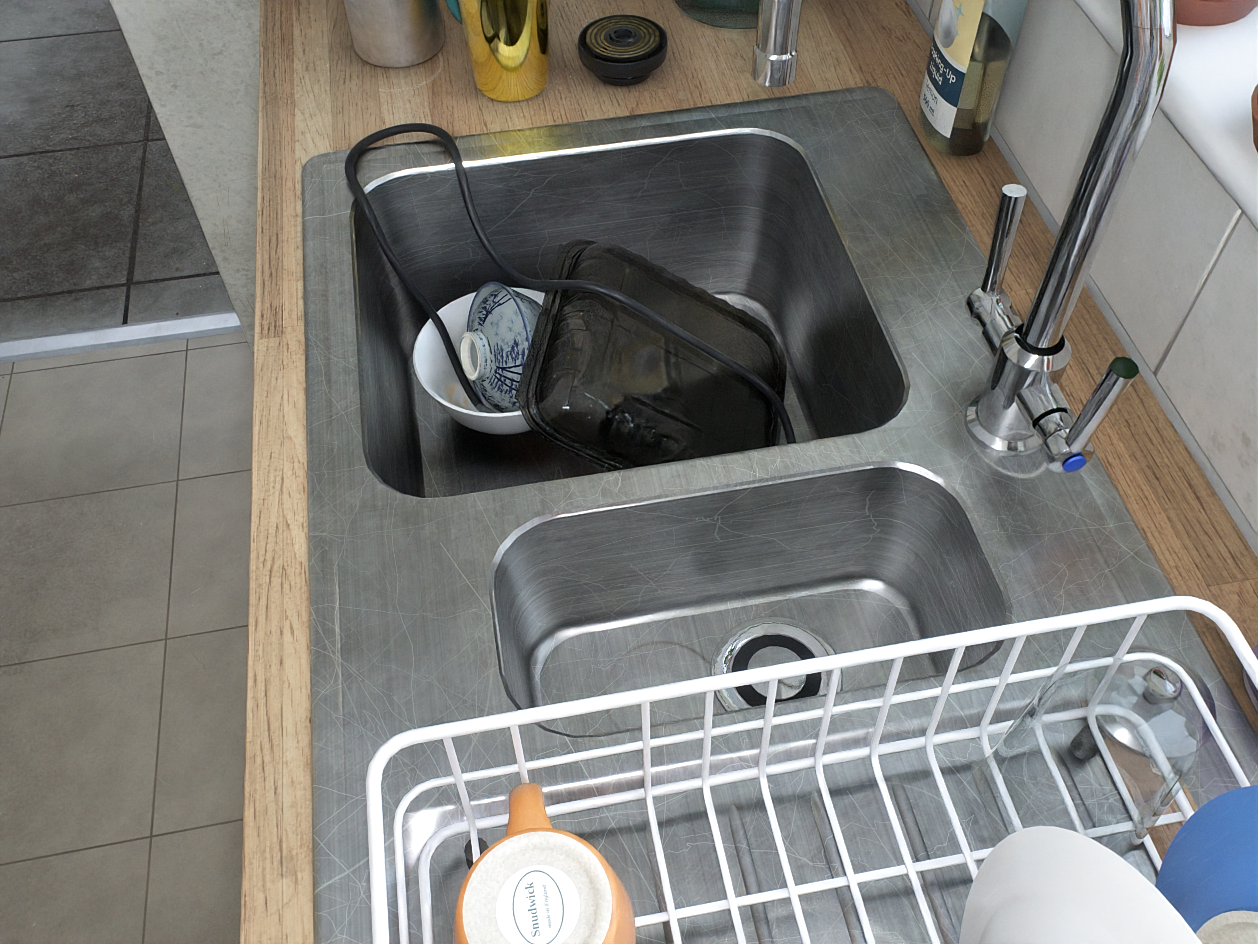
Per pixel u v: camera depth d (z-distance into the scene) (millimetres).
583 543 737
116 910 1459
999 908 450
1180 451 740
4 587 1759
